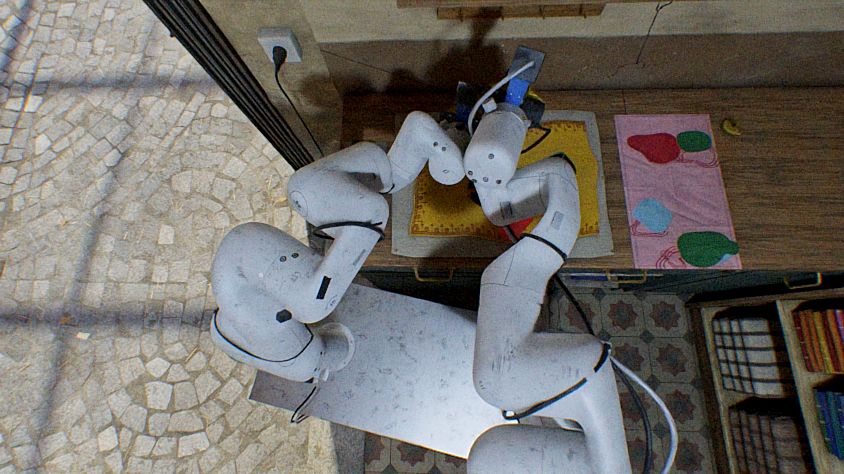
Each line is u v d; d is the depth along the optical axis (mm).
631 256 981
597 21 879
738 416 1463
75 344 1826
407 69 1051
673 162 1044
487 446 416
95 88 2232
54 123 2179
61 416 1736
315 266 457
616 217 1011
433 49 975
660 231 994
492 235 1000
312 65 1047
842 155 1029
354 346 964
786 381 1363
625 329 1725
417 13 864
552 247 438
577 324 1740
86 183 2061
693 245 980
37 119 2195
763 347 1396
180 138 2112
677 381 1655
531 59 517
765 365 1380
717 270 1071
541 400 356
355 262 473
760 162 1034
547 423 540
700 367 1658
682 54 978
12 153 2135
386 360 961
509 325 399
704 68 1028
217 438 1680
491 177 502
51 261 1945
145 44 2302
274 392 952
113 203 2020
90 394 1758
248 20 895
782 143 1046
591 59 1001
